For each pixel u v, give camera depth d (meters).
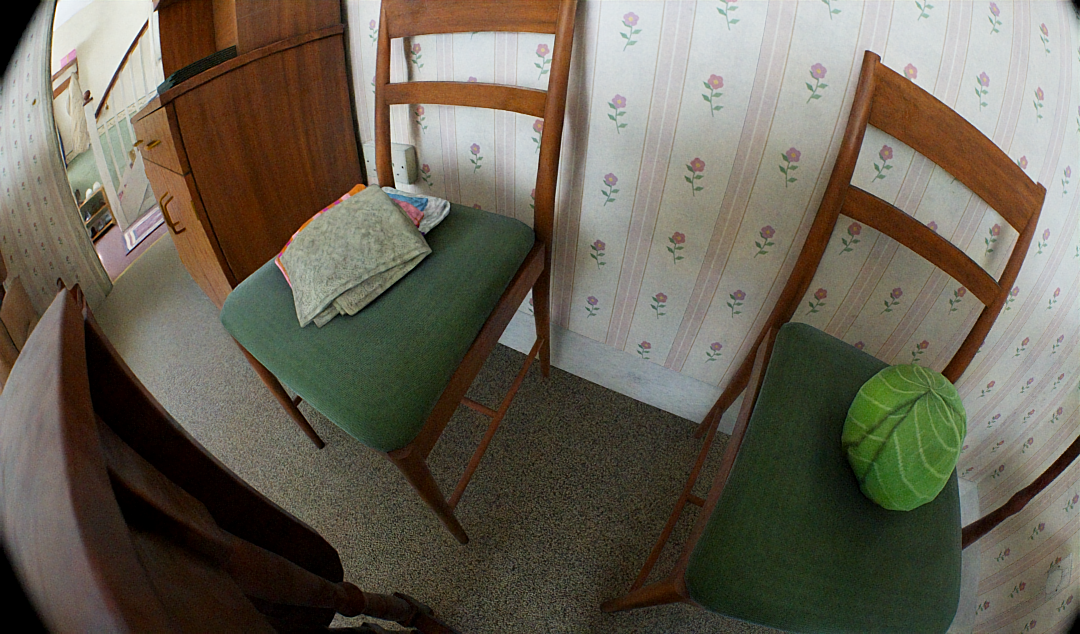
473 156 0.690
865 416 0.261
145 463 0.096
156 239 1.375
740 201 0.525
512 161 0.663
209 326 0.966
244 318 0.412
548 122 0.499
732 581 0.243
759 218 0.525
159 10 0.390
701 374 0.783
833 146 0.398
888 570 0.212
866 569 0.220
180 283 1.112
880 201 0.354
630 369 0.862
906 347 0.496
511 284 0.546
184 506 0.108
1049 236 0.193
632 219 0.635
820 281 0.530
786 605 0.218
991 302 0.286
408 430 0.350
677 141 0.513
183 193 0.453
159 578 0.052
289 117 0.569
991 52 0.141
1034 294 0.258
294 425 0.780
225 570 0.110
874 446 0.239
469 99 0.546
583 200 0.653
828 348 0.428
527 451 0.810
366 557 0.594
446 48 0.554
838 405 0.365
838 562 0.233
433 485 0.428
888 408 0.238
